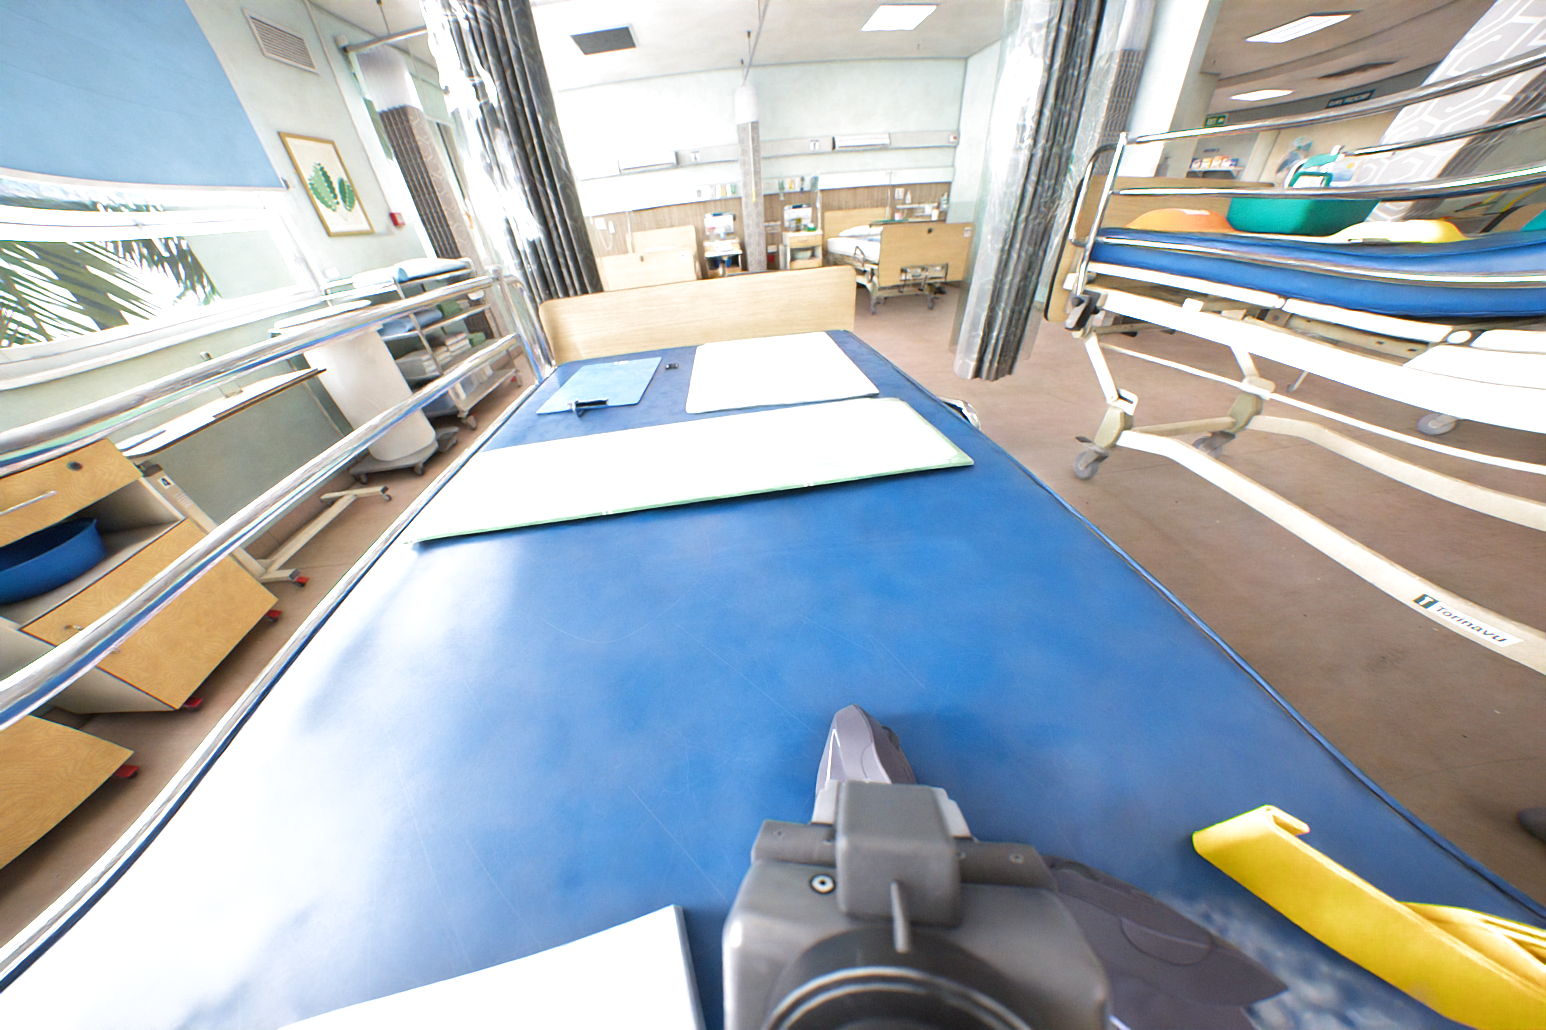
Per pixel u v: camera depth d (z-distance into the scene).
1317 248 0.696
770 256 5.402
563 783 0.243
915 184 4.986
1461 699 0.695
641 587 0.378
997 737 0.239
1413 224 0.727
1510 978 0.103
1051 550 0.370
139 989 0.157
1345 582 0.989
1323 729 0.708
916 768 0.230
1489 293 0.498
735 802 0.227
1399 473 0.942
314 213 1.991
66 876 0.671
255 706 0.303
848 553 0.393
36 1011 0.156
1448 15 2.830
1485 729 0.649
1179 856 0.173
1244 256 0.796
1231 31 3.094
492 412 2.885
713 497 0.474
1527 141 3.769
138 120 1.179
